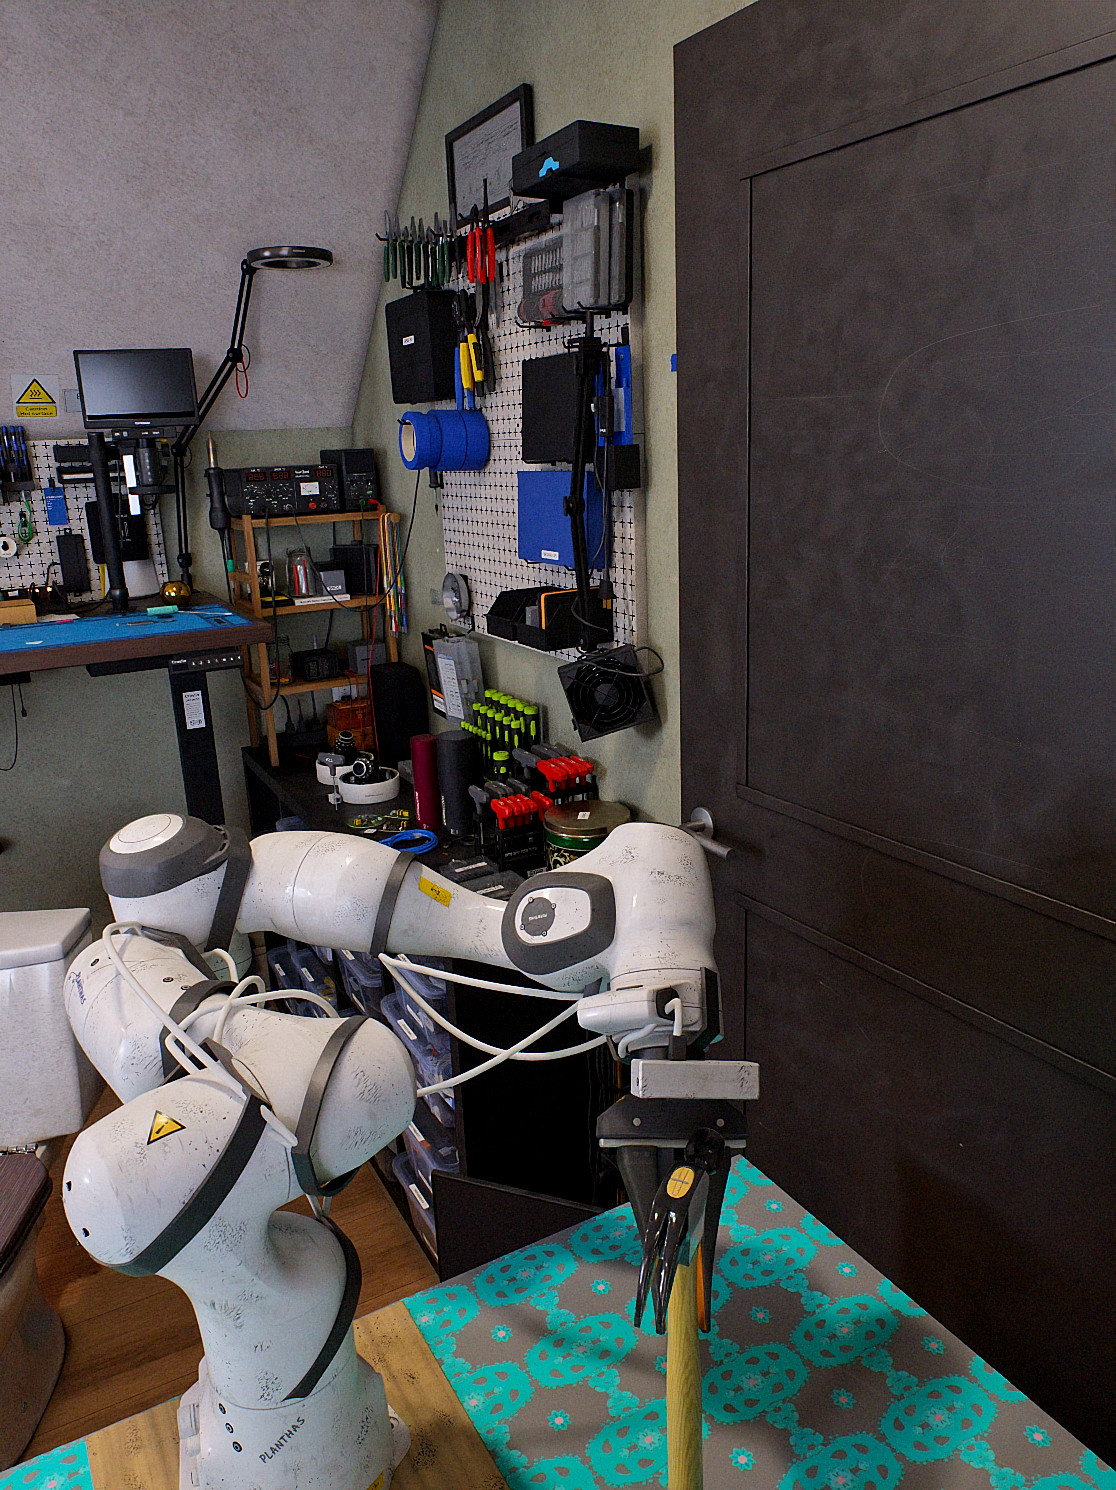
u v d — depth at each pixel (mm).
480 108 2040
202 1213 704
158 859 980
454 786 2202
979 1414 927
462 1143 1826
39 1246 2213
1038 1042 1131
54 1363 1879
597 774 2057
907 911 1262
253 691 2839
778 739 1402
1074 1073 1100
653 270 1643
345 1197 2321
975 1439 904
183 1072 796
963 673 1136
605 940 862
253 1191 729
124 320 2449
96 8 1908
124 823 2925
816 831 1371
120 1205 682
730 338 1350
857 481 1215
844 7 1120
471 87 2057
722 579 1443
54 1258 2178
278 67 2107
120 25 1945
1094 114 921
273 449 2898
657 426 1699
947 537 1124
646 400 1714
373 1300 2037
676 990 816
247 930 1047
